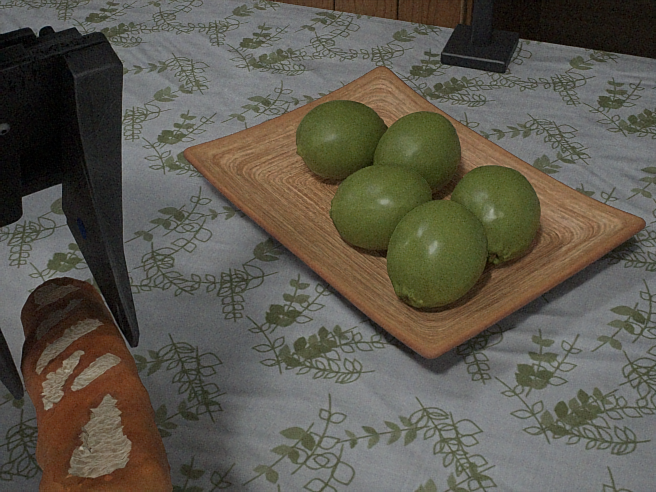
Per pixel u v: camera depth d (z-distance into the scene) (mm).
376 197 662
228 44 957
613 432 589
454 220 627
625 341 646
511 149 813
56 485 279
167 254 721
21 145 409
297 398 614
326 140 729
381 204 660
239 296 686
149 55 944
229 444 588
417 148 706
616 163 796
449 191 754
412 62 924
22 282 701
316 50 945
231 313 673
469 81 896
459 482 564
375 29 974
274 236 698
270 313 672
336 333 657
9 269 712
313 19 992
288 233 700
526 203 664
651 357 634
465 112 857
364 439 589
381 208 660
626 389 614
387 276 679
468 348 644
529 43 947
